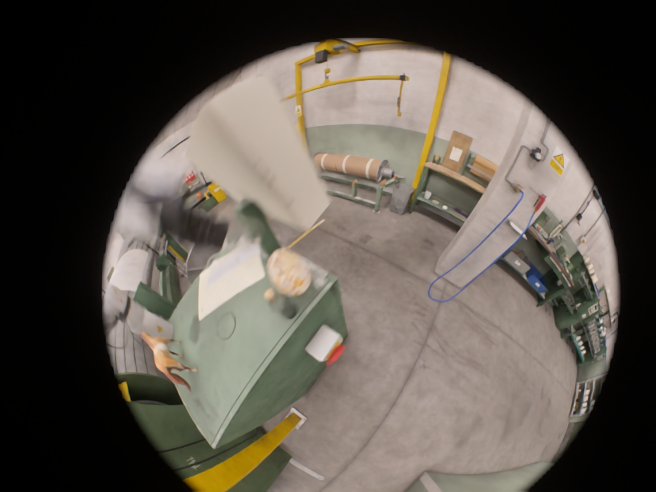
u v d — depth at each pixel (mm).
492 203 640
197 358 220
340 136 1740
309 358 503
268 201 196
